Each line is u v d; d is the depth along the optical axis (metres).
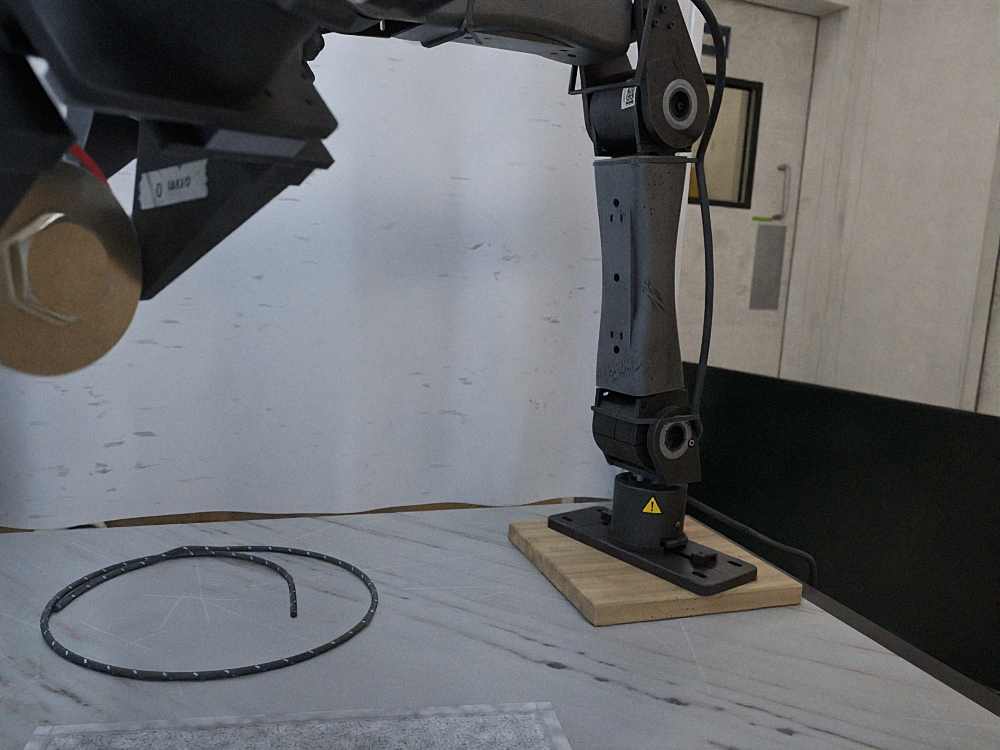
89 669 0.504
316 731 0.447
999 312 2.687
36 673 0.496
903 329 2.943
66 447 0.733
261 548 0.711
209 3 0.204
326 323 0.797
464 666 0.536
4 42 0.199
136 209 0.305
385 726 0.456
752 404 2.532
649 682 0.530
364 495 0.836
